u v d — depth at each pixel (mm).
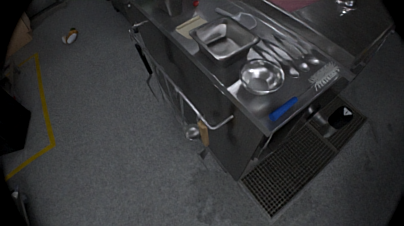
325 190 1196
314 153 1348
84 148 1420
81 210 1184
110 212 1179
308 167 1284
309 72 552
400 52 1889
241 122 571
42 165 1352
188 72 731
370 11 629
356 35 544
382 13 631
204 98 742
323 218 1109
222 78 551
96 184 1275
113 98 1657
